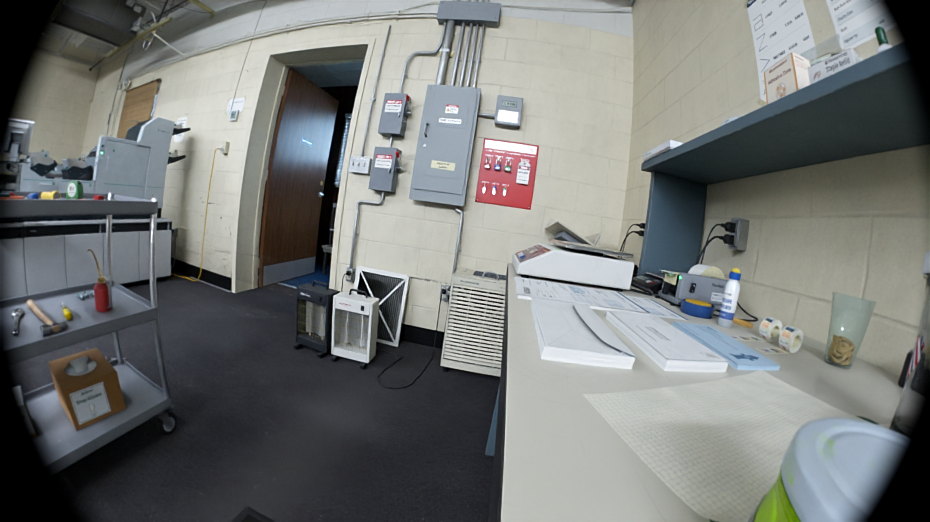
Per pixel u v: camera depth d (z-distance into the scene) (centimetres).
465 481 99.9
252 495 67.8
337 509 74.9
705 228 104.4
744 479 12.1
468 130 203.4
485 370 185.2
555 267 84.6
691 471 14.0
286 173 294.4
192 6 241.3
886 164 26.2
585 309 50.5
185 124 246.7
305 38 224.3
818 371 27.6
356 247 229.1
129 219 173.7
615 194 205.5
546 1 200.2
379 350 203.3
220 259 247.6
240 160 238.4
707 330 47.2
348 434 114.6
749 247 76.8
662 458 15.8
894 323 22.8
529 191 211.5
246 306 224.0
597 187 206.7
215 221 246.0
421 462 107.1
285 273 319.0
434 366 195.6
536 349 35.2
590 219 208.7
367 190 225.3
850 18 25.9
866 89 18.3
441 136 205.7
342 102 430.8
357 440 112.3
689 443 16.9
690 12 107.9
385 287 223.2
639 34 180.9
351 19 215.3
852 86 20.0
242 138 237.0
